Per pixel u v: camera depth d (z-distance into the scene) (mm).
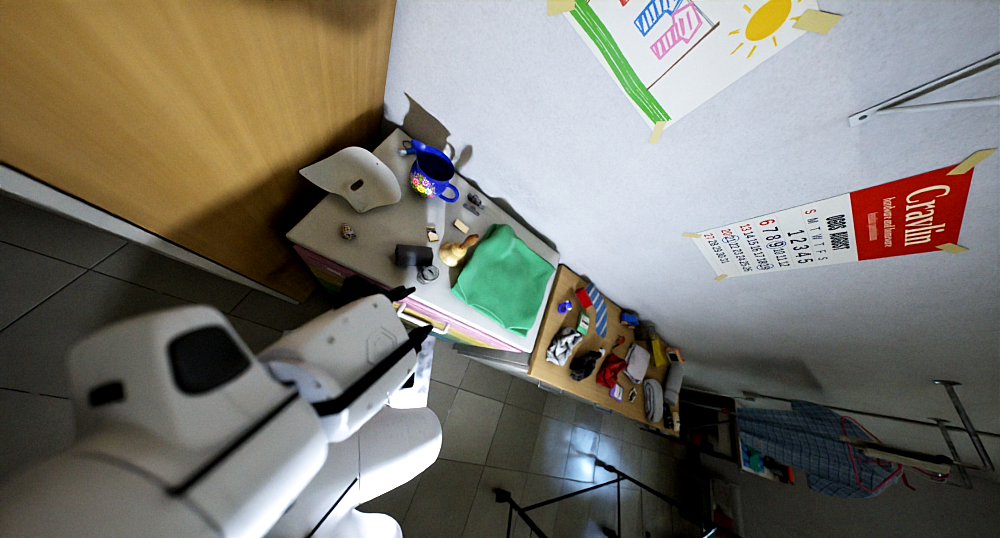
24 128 162
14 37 140
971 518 1733
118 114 197
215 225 361
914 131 358
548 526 1641
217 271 435
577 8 358
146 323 95
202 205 320
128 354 95
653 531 2291
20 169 171
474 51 450
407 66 514
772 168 460
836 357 972
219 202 342
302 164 459
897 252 521
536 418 1767
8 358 707
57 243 790
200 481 89
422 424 377
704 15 326
